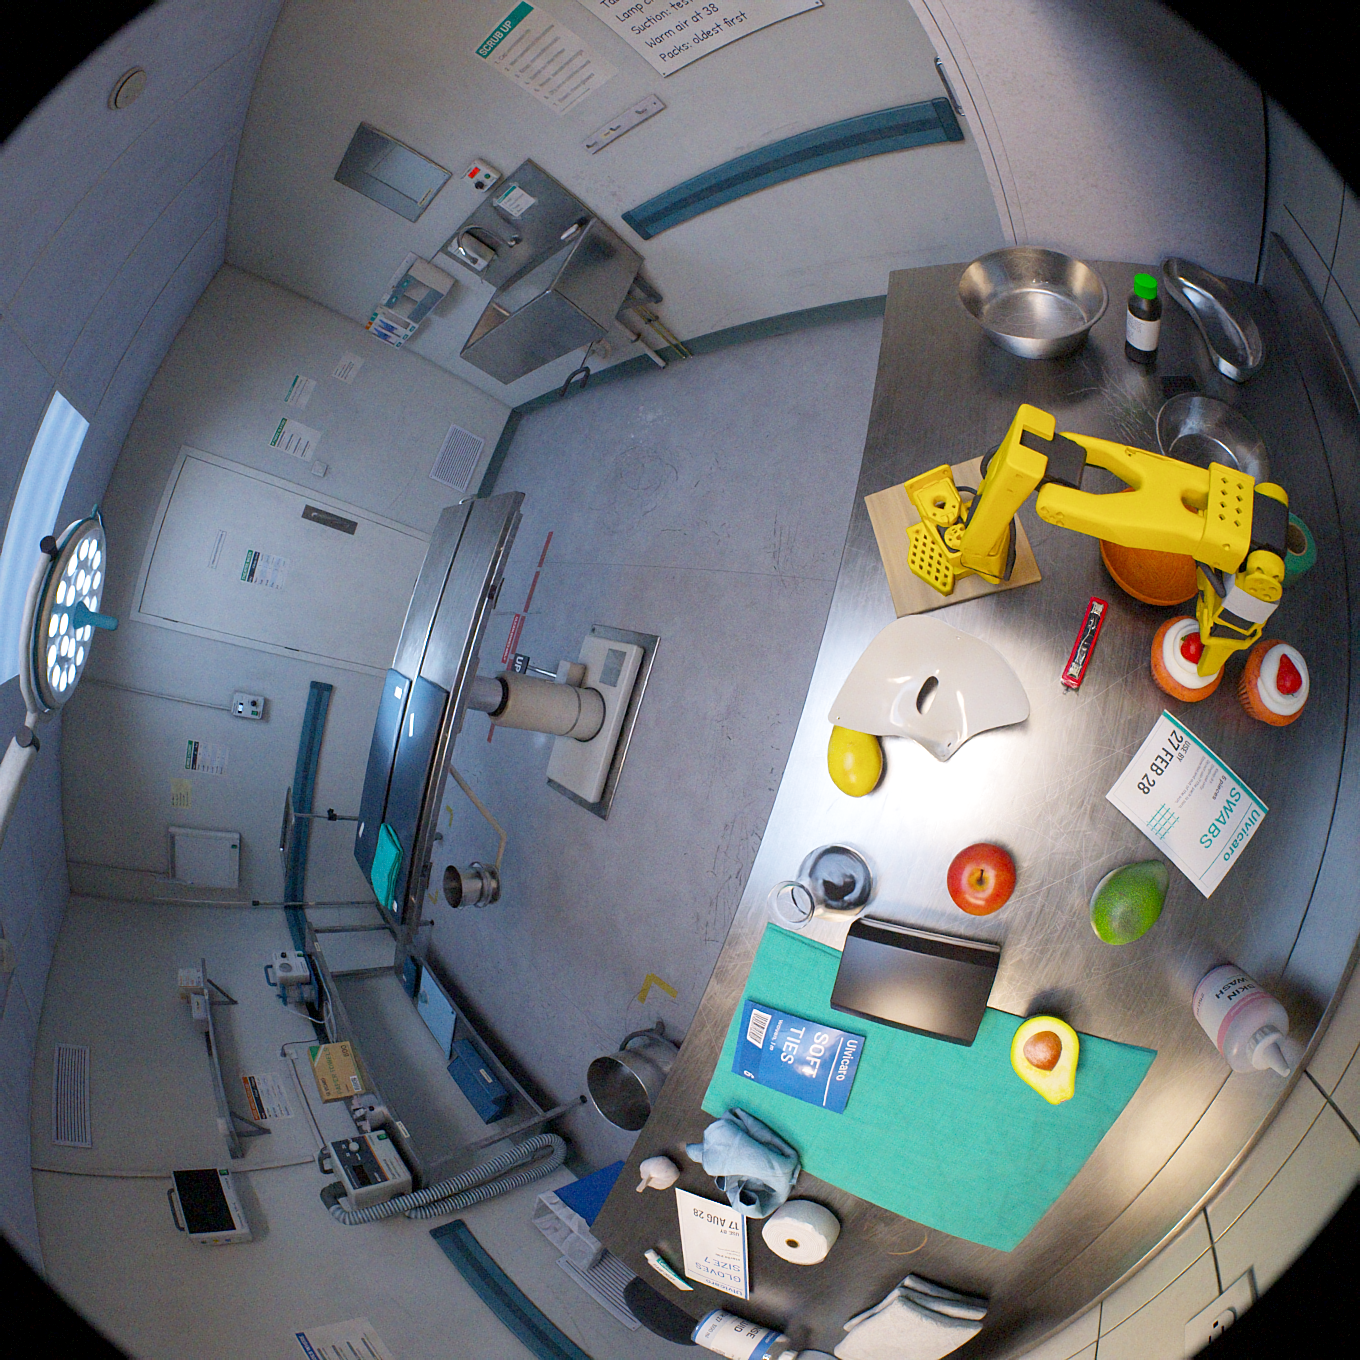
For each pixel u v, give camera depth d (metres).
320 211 1.204
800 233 1.227
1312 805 0.159
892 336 0.523
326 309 2.021
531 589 2.630
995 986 0.339
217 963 1.840
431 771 1.262
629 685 1.932
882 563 0.502
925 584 0.458
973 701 0.390
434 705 1.268
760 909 0.519
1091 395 0.346
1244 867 0.204
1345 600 0.141
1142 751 0.290
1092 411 0.347
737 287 1.616
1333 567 0.150
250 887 2.471
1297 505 0.179
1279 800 0.189
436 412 2.829
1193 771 0.248
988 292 0.411
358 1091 1.375
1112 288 0.307
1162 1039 0.210
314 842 2.826
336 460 2.441
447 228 1.433
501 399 3.115
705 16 0.419
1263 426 0.197
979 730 0.390
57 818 1.337
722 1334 0.284
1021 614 0.395
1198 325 0.227
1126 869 0.259
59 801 1.382
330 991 1.753
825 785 0.502
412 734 1.343
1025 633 0.390
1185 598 0.251
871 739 0.445
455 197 1.241
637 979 1.684
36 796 1.074
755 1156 0.379
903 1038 0.378
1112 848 0.301
